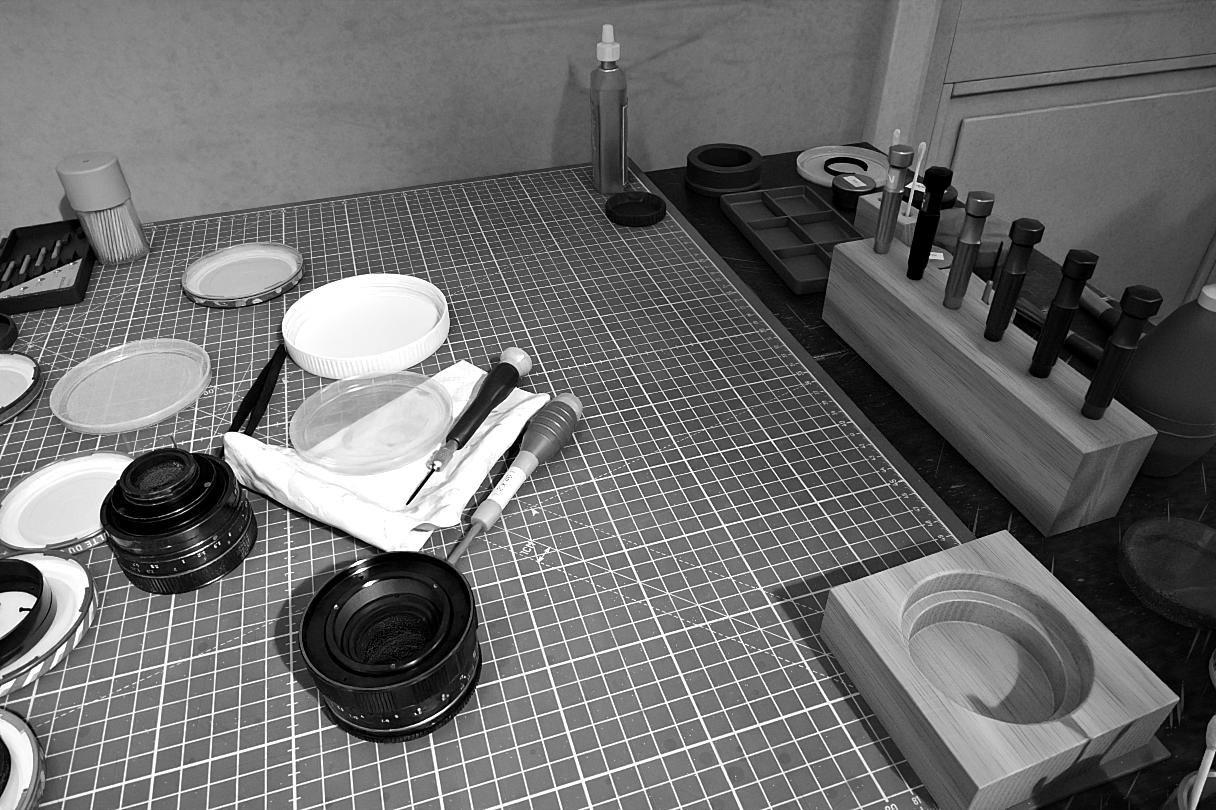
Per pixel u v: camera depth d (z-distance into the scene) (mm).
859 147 788
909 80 815
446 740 310
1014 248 392
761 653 338
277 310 558
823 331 534
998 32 956
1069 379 396
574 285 579
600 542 388
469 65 695
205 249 631
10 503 409
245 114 664
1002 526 397
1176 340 385
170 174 673
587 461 433
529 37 697
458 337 528
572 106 743
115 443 449
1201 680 328
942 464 432
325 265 607
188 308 561
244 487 420
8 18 578
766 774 298
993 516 402
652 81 752
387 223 662
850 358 510
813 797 291
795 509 403
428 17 664
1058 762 276
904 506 404
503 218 666
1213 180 1223
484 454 417
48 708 321
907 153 458
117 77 621
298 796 293
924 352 448
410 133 713
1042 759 269
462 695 309
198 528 354
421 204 690
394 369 496
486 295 570
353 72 670
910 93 824
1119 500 392
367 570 326
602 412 465
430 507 397
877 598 322
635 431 452
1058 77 1022
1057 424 370
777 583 367
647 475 424
